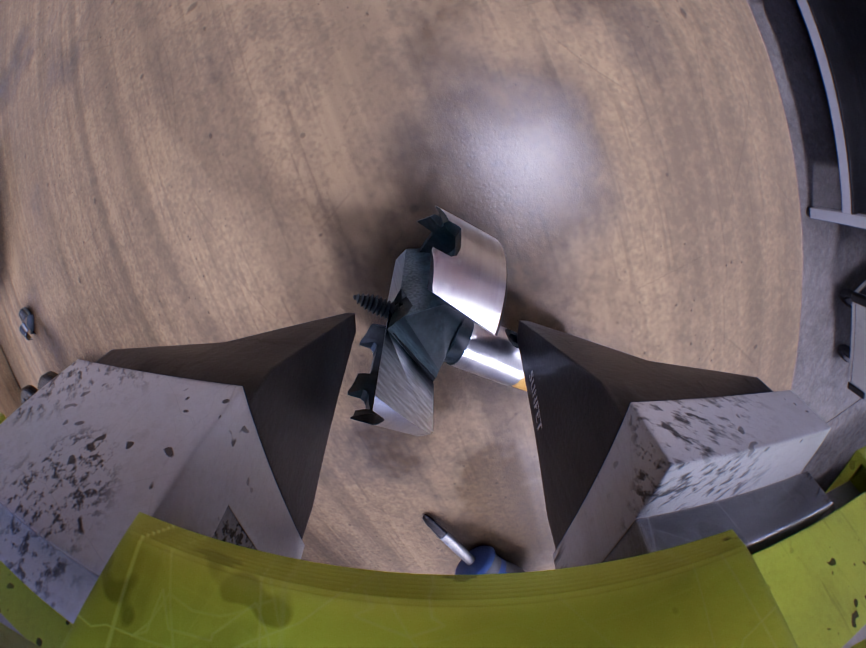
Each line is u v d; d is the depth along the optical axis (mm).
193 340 148
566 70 95
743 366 127
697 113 93
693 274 116
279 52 99
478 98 103
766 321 118
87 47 92
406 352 94
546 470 67
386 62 100
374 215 120
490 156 110
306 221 123
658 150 101
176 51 98
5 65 85
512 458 153
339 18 94
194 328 145
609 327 127
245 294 136
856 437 1077
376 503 173
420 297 97
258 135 112
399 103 105
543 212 115
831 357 938
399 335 92
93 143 114
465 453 154
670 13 79
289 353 55
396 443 156
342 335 87
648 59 89
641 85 93
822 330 906
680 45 84
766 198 99
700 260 113
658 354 129
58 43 87
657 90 93
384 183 116
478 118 105
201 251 131
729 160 97
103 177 120
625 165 105
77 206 127
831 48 372
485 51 96
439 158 111
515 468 156
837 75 402
